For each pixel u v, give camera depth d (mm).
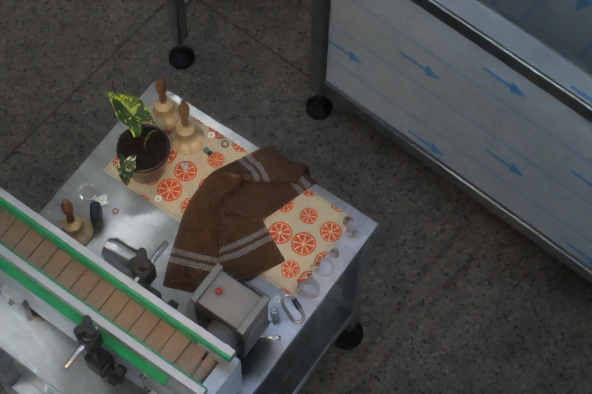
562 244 3413
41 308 2715
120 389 2755
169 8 3664
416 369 3483
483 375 3478
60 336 2806
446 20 3001
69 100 3838
